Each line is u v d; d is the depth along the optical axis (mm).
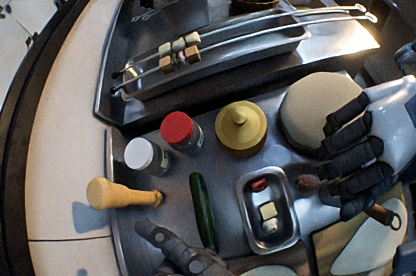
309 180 313
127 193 285
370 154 132
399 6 394
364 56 387
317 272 242
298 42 375
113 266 268
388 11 656
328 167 180
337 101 325
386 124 119
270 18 396
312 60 391
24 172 149
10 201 110
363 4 735
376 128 127
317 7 508
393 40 626
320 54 391
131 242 329
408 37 462
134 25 696
